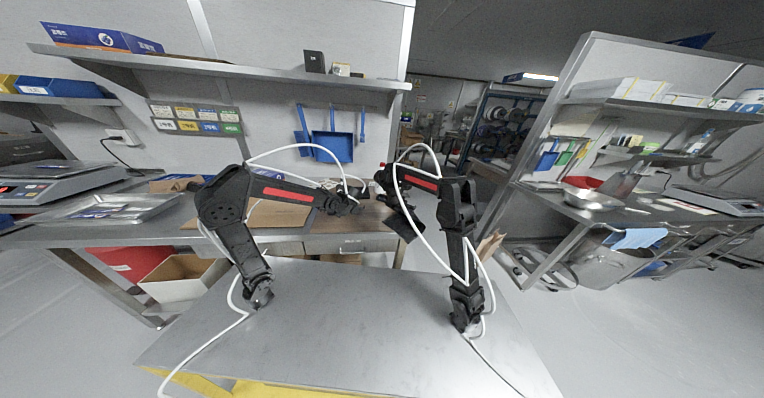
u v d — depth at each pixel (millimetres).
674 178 1636
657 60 1050
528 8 1736
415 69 4595
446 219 399
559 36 2242
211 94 895
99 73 707
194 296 925
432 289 576
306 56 752
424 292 564
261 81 889
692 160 1272
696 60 1075
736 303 1389
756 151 1564
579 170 1451
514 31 2208
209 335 422
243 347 407
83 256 1340
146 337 929
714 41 2063
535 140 1250
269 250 728
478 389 372
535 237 1898
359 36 837
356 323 469
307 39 822
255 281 434
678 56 1051
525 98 3112
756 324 1243
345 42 843
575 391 862
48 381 768
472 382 381
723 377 955
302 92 934
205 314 462
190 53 803
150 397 748
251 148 1061
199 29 764
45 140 1441
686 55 1053
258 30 787
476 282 431
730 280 1608
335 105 982
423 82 5150
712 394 889
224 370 370
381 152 1169
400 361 405
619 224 947
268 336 429
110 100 833
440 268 1488
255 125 995
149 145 989
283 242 712
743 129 1411
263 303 483
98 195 741
